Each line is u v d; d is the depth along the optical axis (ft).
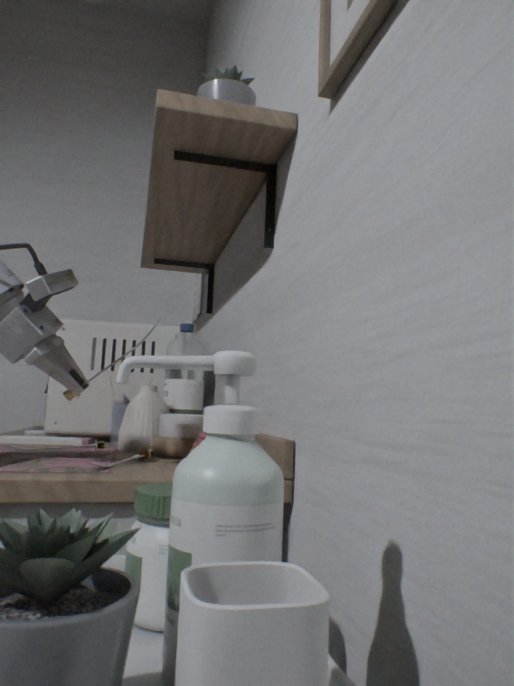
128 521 2.110
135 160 6.701
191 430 3.012
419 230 1.390
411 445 1.356
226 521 1.015
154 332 4.097
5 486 1.985
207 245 4.429
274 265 2.830
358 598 1.589
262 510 1.041
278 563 0.896
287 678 0.693
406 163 1.484
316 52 2.365
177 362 1.129
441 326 1.260
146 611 1.308
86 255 6.426
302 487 2.149
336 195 2.000
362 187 1.769
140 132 6.758
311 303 2.197
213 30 6.483
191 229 4.044
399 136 1.536
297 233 2.459
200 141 2.696
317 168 2.241
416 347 1.364
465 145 1.216
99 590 0.988
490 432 1.066
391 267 1.528
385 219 1.587
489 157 1.128
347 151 1.922
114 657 0.815
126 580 0.945
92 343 3.995
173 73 6.953
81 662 0.765
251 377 3.181
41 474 2.105
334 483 1.829
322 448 1.962
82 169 6.533
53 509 2.051
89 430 3.918
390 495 1.443
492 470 1.052
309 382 2.154
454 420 1.185
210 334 4.967
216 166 2.969
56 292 2.208
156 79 6.889
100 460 2.672
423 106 1.413
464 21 1.254
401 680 1.326
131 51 6.853
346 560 1.691
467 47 1.235
